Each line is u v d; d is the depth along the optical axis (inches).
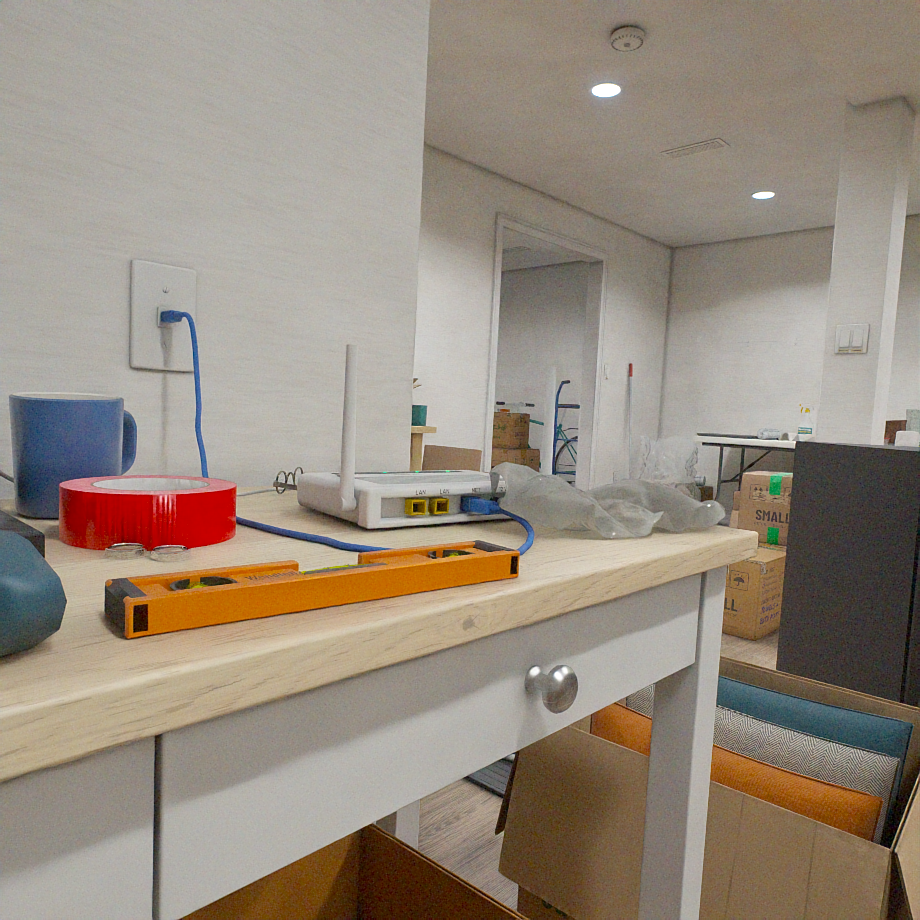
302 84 34.19
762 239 217.78
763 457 219.00
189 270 30.82
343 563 17.80
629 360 225.81
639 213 200.61
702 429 232.85
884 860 28.25
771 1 81.09
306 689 12.12
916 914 28.53
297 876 32.32
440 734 16.05
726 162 158.09
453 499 24.79
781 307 214.22
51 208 26.96
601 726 41.66
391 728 14.93
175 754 11.48
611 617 21.05
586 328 214.19
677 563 21.78
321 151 35.29
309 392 36.07
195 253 31.15
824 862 29.49
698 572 22.96
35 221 26.62
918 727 42.73
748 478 124.78
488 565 16.45
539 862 37.39
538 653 18.52
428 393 163.53
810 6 81.68
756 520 124.14
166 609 11.82
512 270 289.12
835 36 87.68
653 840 27.06
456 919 31.07
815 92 123.01
